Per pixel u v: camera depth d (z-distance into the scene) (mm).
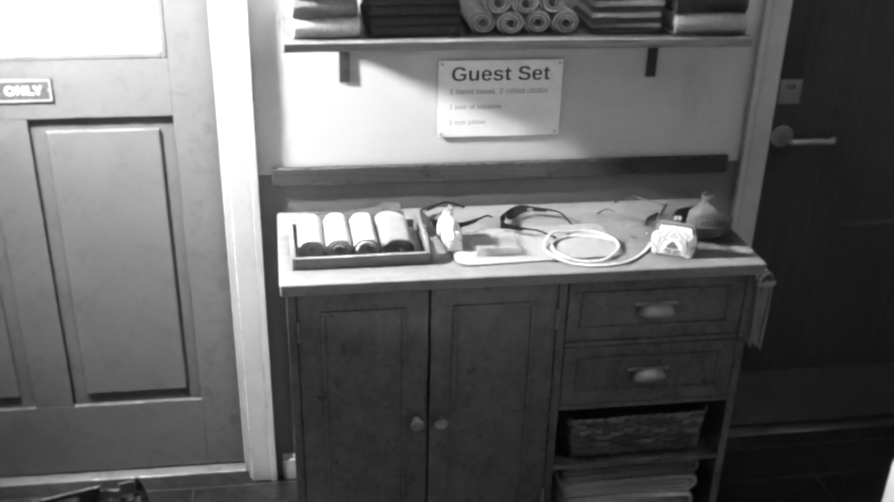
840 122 2900
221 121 2574
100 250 2770
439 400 2543
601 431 2680
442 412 2560
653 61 2655
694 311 2530
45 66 2526
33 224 2704
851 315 3210
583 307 2475
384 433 2564
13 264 2747
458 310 2435
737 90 2730
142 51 2550
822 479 3123
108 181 2686
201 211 2754
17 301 2796
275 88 2555
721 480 3111
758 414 3334
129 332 2892
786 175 2953
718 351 2590
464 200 2764
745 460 3203
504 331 2479
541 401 2587
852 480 3121
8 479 3039
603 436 2690
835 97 2863
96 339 2888
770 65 2694
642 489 2809
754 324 2627
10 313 2823
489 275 2386
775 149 2910
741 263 2471
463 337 2470
